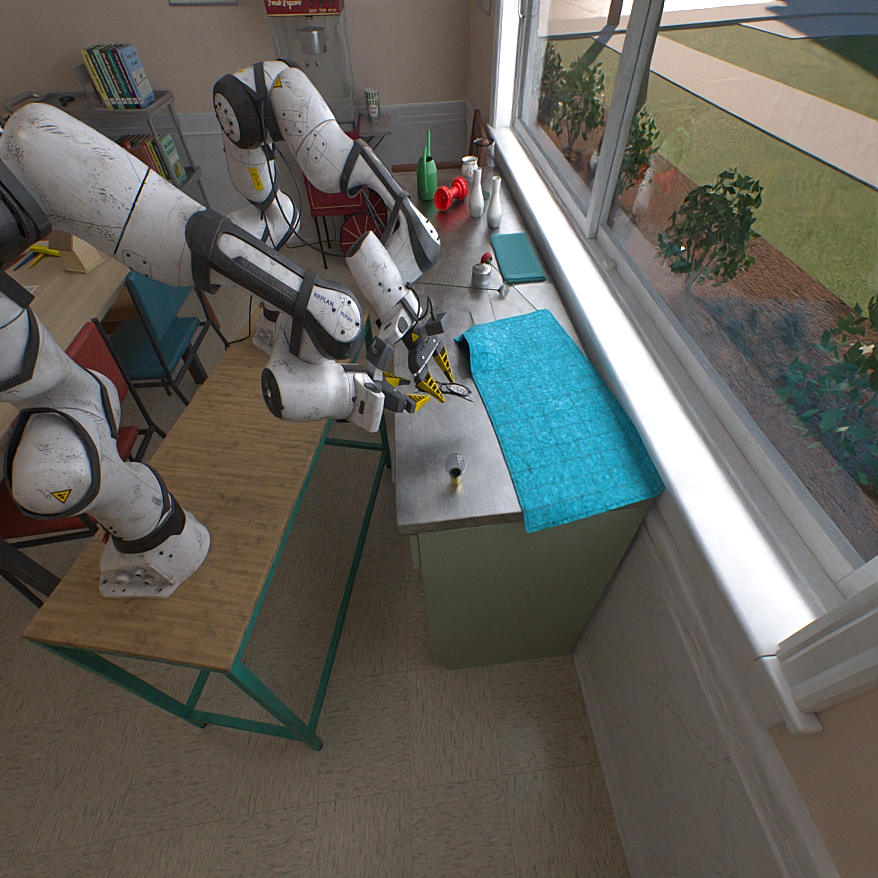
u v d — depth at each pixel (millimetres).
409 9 2668
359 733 1367
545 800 1253
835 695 516
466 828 1219
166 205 496
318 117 785
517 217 1684
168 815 1260
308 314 574
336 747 1345
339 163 804
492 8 2091
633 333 1086
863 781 514
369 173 812
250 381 1273
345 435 2172
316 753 1337
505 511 844
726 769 747
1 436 1177
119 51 2378
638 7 1025
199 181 3057
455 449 946
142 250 498
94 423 659
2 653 1558
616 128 1185
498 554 950
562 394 1038
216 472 1061
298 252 3421
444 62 2853
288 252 3425
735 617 651
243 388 1255
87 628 832
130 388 1512
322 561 1743
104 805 1281
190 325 1987
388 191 820
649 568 951
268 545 932
